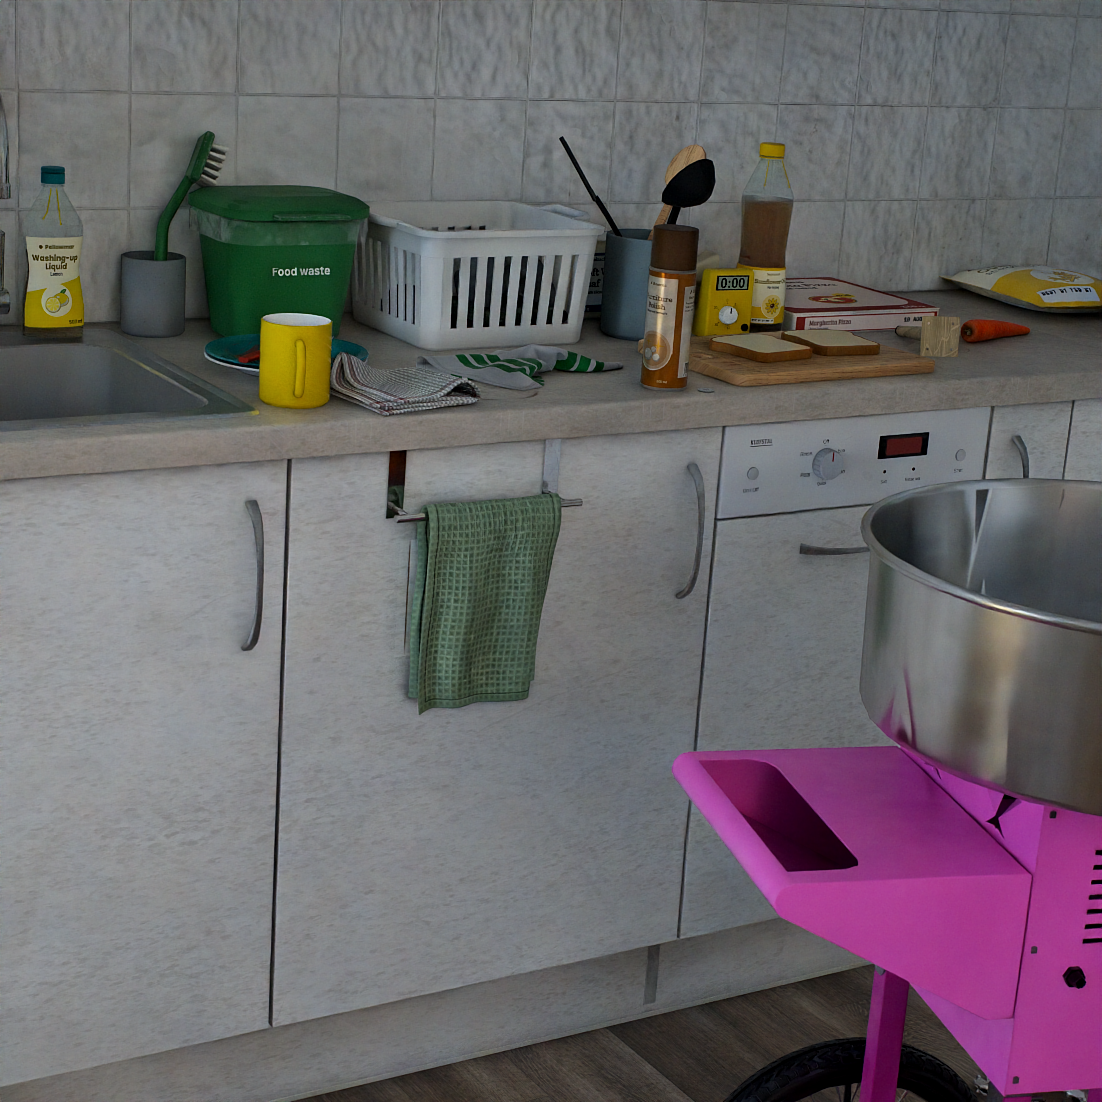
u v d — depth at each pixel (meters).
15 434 2.325
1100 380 3.084
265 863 2.616
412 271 2.892
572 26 3.180
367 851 2.687
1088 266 3.836
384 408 2.530
